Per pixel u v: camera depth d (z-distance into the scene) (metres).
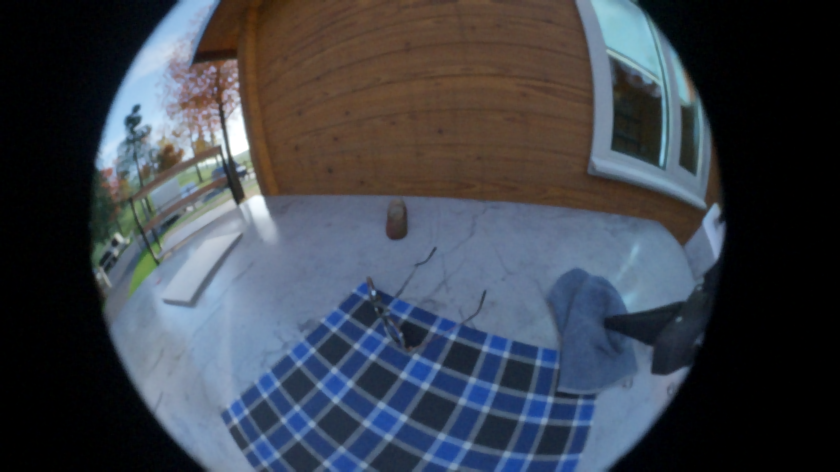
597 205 0.462
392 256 0.331
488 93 0.447
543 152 0.472
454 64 0.431
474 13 0.312
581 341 0.120
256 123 0.721
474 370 0.149
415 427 0.104
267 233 0.452
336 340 0.192
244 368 0.137
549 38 0.273
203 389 0.079
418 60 0.453
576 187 0.474
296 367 0.155
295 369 0.153
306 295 0.259
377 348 0.184
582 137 0.392
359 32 0.434
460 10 0.318
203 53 0.346
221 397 0.086
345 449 0.080
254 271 0.310
